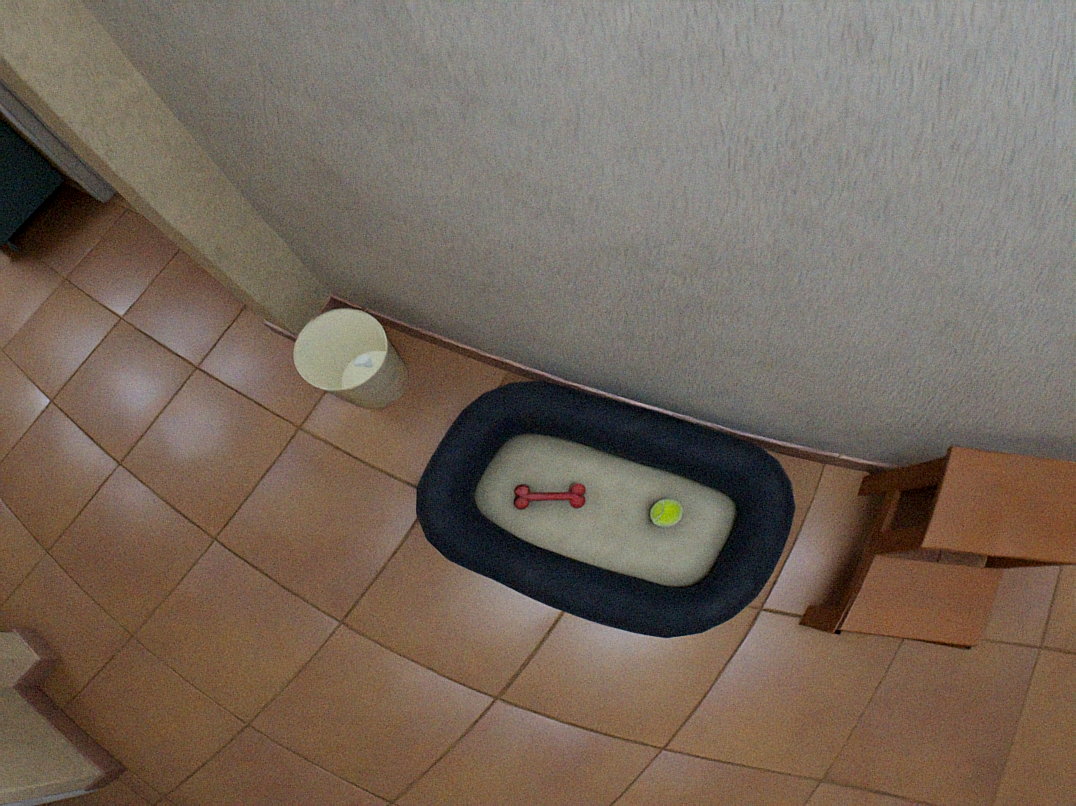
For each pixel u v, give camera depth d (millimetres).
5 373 1834
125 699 859
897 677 335
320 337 1360
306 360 1305
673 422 943
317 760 664
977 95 247
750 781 305
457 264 934
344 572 1053
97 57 906
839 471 798
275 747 709
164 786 620
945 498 412
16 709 745
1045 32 182
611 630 760
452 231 840
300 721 763
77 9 859
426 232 891
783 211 443
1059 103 196
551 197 632
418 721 711
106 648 992
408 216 877
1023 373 341
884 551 488
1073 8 157
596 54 436
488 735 639
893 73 286
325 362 1388
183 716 807
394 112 662
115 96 947
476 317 1113
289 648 928
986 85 238
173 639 994
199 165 1124
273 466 1317
